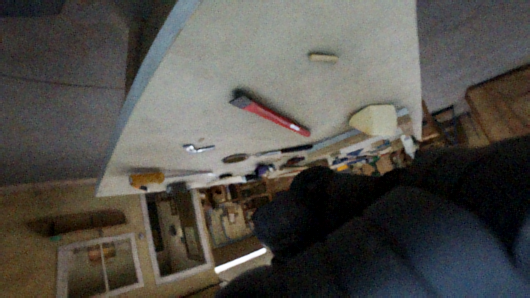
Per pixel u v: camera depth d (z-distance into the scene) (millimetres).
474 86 3259
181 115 279
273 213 70
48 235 2407
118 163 395
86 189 3055
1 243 2284
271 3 139
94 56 981
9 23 734
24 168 2060
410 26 186
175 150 413
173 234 5685
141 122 265
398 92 383
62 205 2745
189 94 235
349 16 164
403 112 512
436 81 2593
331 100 355
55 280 2430
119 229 3206
